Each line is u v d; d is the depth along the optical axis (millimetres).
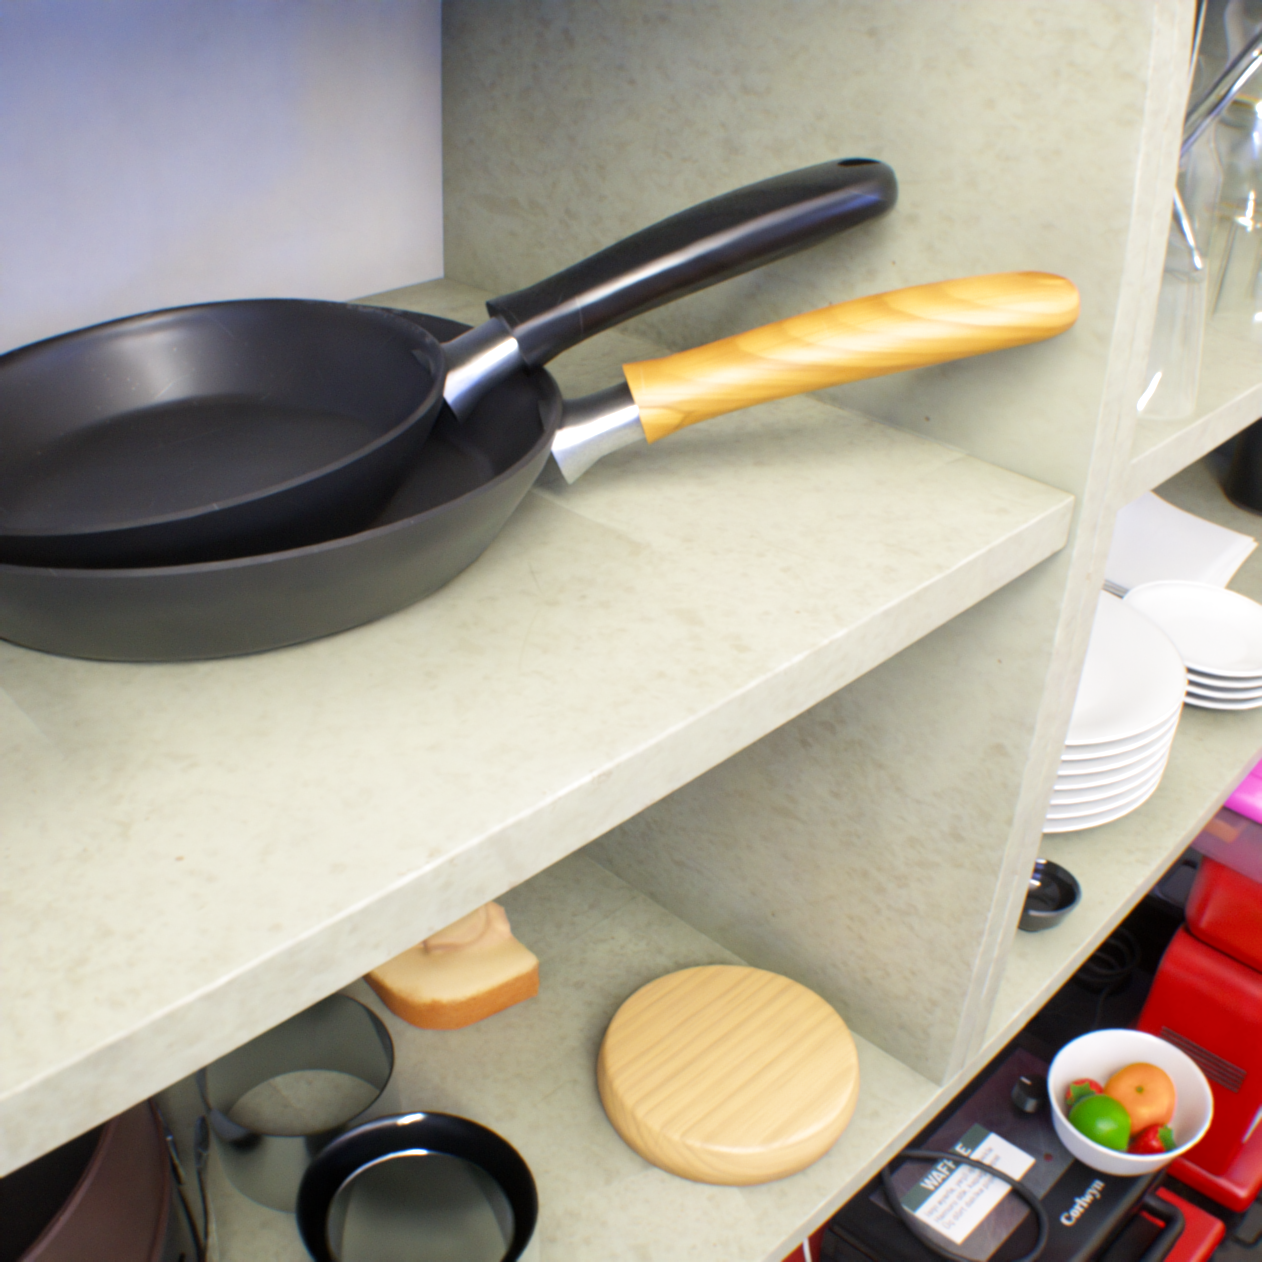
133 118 463
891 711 499
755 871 589
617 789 288
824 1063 530
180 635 297
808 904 571
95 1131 427
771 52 431
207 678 307
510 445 394
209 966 227
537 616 335
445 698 303
